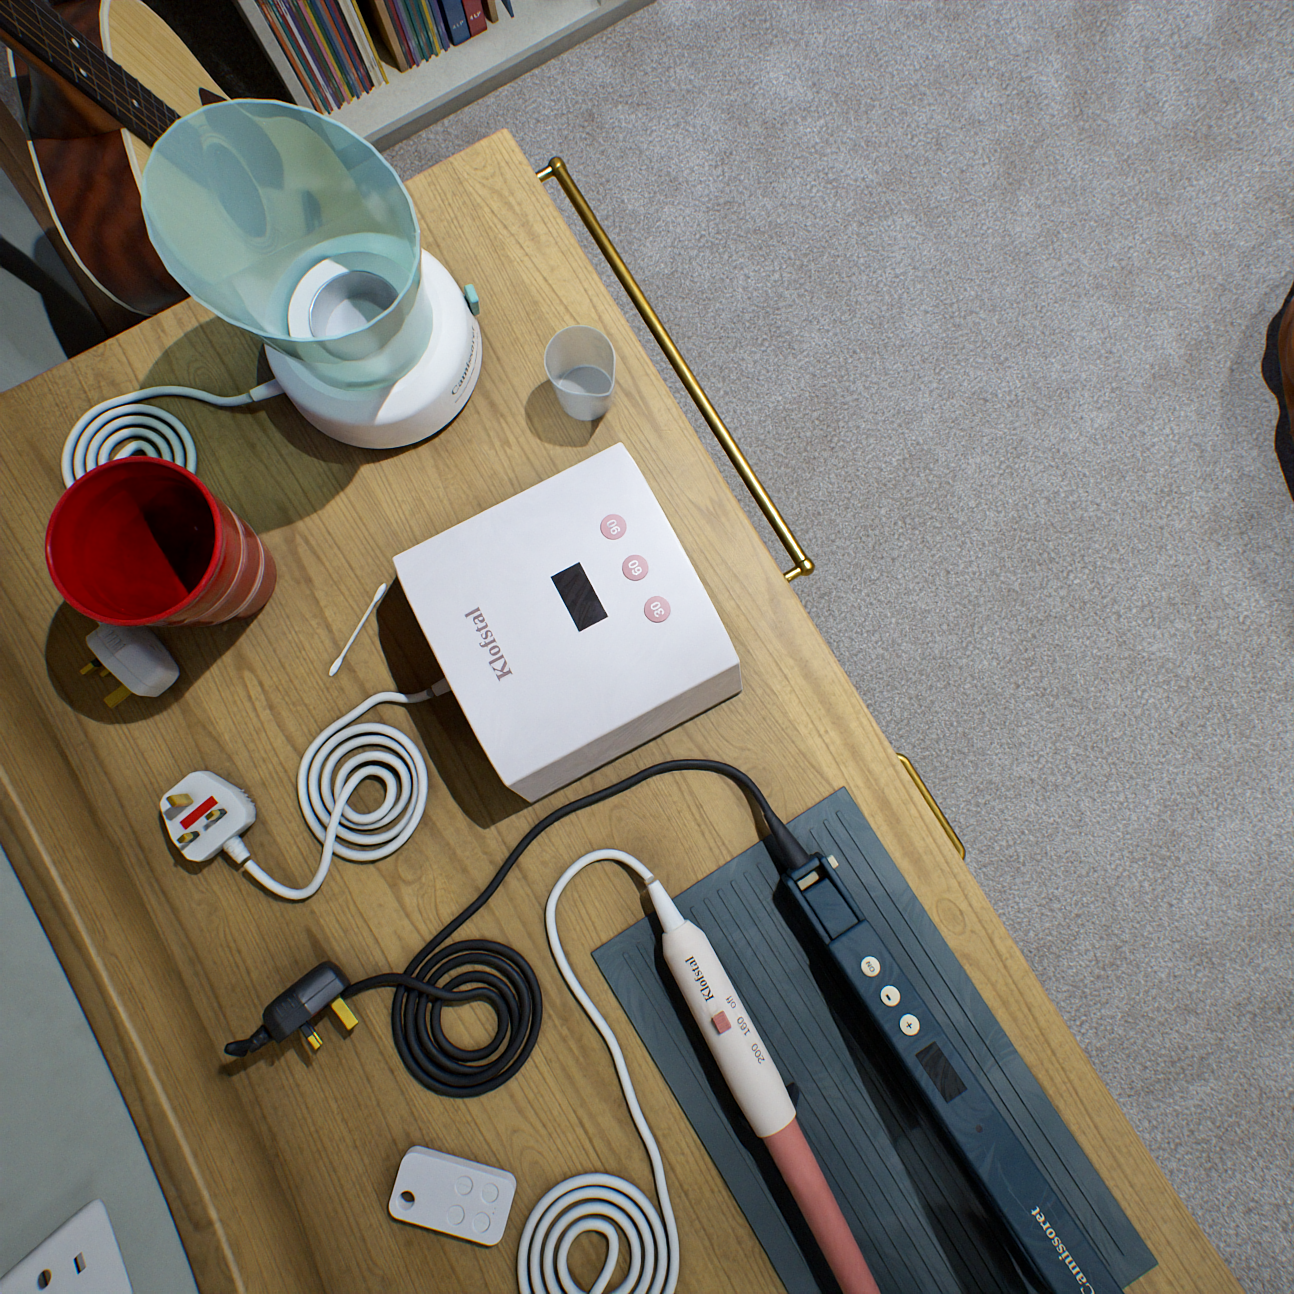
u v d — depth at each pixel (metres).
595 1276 0.621
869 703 1.426
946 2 1.576
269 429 0.695
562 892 0.652
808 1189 0.592
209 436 0.695
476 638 0.587
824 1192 0.594
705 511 0.687
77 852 0.615
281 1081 0.636
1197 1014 1.369
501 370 0.701
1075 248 1.521
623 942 0.645
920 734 1.420
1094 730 1.421
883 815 0.659
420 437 0.681
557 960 0.640
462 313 0.654
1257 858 1.397
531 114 1.552
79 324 1.280
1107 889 1.391
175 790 0.638
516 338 0.705
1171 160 1.539
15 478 0.690
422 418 0.660
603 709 0.591
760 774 0.662
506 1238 0.624
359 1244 0.624
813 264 1.518
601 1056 0.638
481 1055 0.632
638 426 0.696
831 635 1.440
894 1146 0.628
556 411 0.697
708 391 1.491
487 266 0.712
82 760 0.664
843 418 1.485
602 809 0.659
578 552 0.594
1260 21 1.565
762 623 0.676
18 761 0.613
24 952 0.563
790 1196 0.624
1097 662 1.434
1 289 1.109
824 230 1.526
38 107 0.902
